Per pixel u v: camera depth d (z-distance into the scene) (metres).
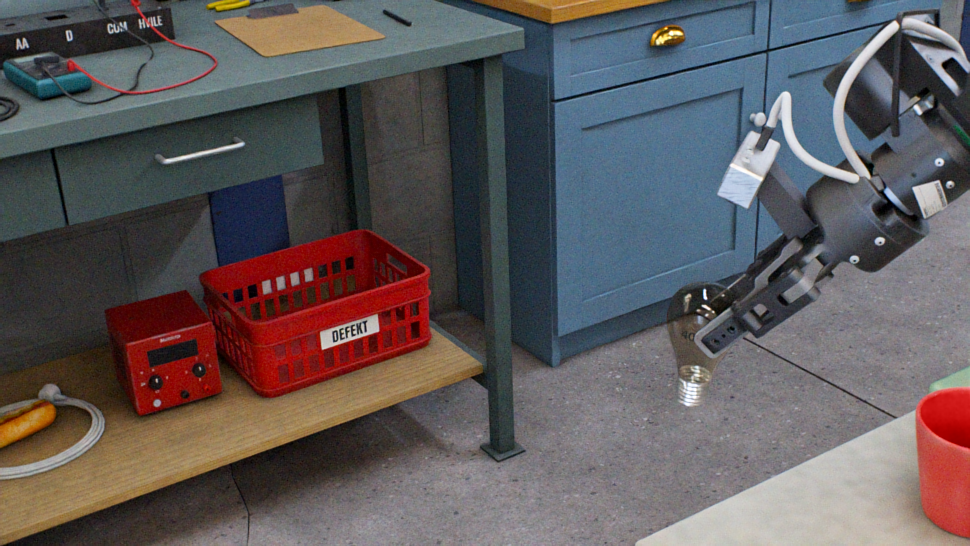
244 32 2.198
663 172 2.818
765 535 1.038
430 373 2.450
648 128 2.745
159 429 2.299
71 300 2.593
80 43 2.095
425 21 2.229
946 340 2.892
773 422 2.597
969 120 0.747
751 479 2.410
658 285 2.926
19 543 2.322
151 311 2.378
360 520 2.343
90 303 2.619
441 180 3.018
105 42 2.118
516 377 2.820
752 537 1.037
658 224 2.867
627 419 2.633
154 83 1.920
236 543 2.293
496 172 2.265
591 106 2.622
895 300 3.094
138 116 1.820
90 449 2.245
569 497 2.382
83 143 1.818
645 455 2.504
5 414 2.370
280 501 2.411
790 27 2.875
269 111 1.967
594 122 2.642
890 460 1.132
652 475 2.438
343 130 2.755
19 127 1.736
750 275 0.914
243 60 2.027
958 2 3.895
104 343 2.668
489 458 2.518
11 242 2.480
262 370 2.361
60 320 2.594
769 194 0.840
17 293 2.523
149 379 2.302
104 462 2.203
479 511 2.352
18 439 2.267
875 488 1.093
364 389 2.403
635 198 2.797
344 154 2.785
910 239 0.805
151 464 2.191
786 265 0.836
